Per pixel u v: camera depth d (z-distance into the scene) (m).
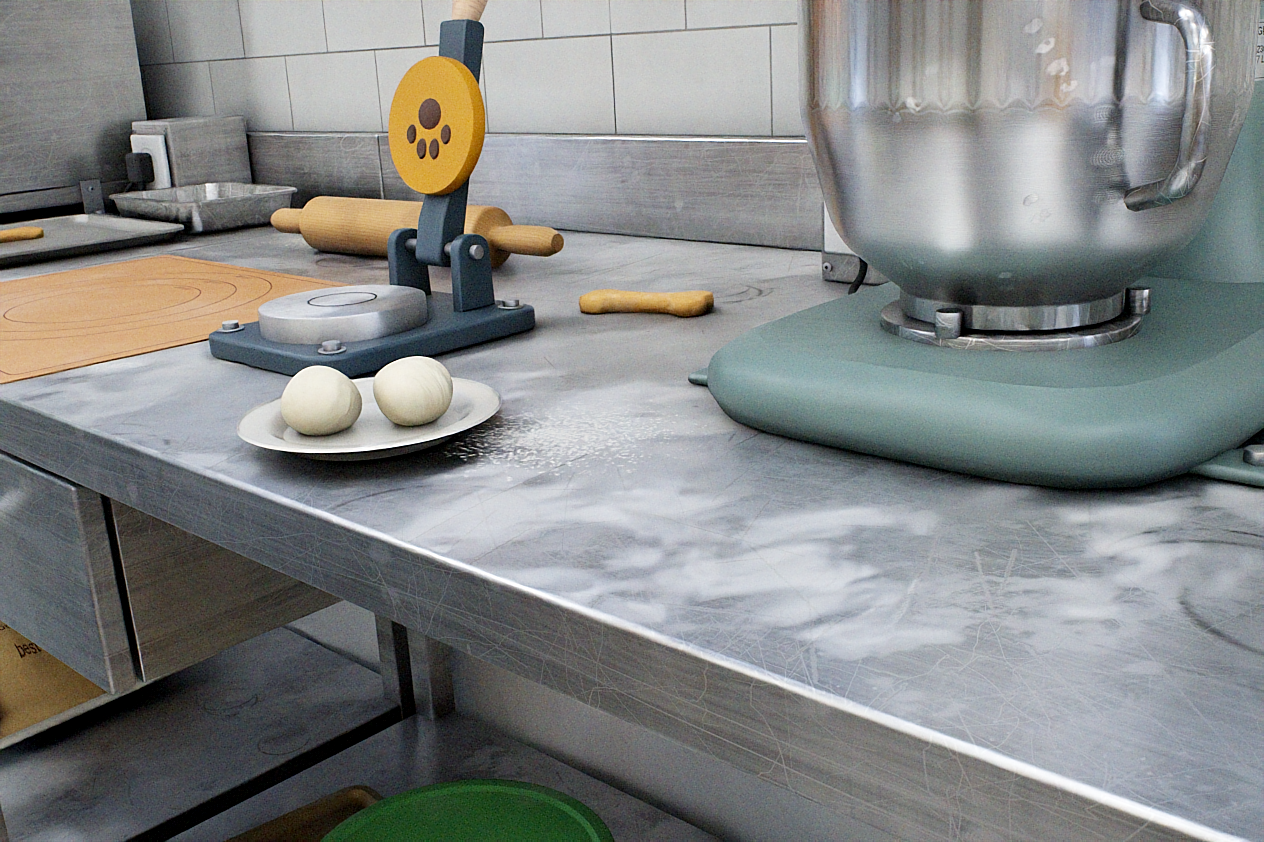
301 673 1.838
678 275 1.058
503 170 1.395
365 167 1.566
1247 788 0.317
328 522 0.543
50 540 0.783
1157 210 0.552
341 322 0.796
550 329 0.880
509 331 0.863
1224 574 0.439
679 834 1.418
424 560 0.500
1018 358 0.583
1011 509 0.509
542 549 0.494
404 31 1.487
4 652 1.699
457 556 0.492
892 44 0.543
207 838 1.453
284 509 0.567
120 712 1.750
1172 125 0.530
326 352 0.768
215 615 0.821
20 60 1.634
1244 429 0.548
